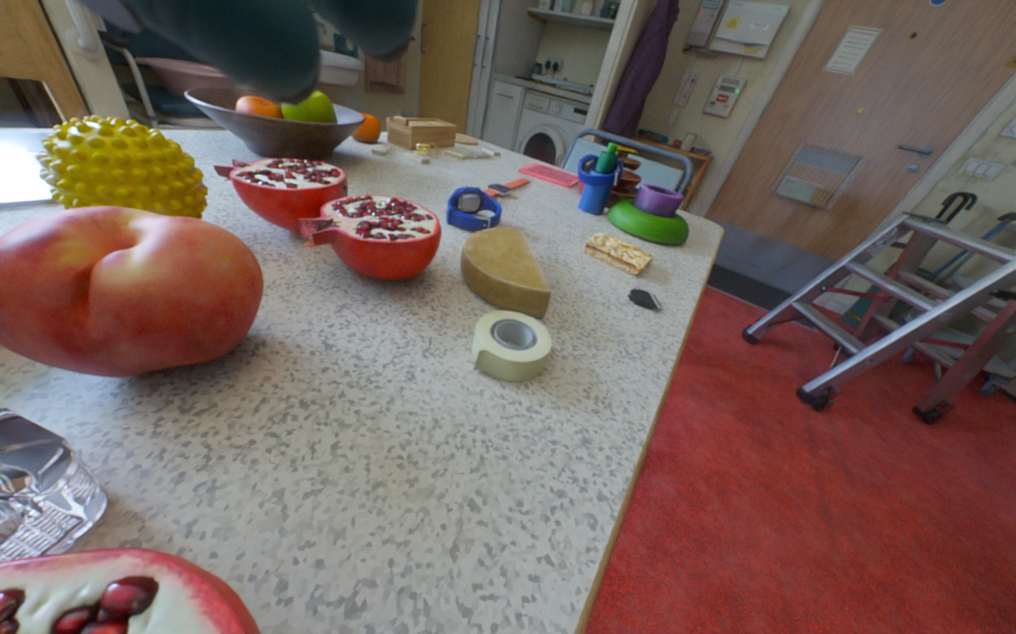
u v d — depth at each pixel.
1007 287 1.129
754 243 2.517
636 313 0.332
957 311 1.184
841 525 1.018
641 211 0.524
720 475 1.077
